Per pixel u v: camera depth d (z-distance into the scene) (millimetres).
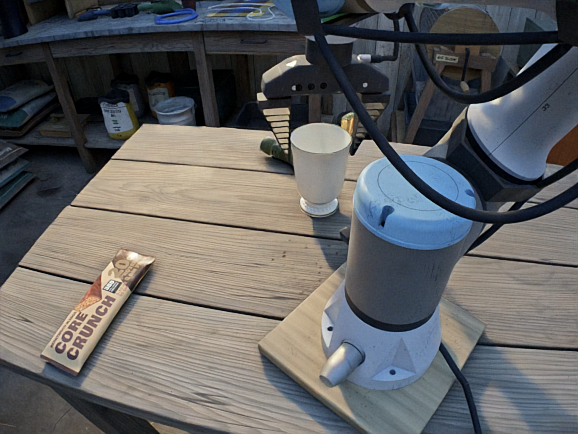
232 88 2163
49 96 2314
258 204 603
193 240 545
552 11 153
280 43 1471
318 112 1643
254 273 498
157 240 546
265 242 540
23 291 472
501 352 398
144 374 390
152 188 640
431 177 274
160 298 473
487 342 411
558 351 390
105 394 370
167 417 357
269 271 500
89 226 571
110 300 445
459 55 1381
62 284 483
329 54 239
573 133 989
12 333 420
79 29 1560
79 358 387
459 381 348
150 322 441
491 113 291
